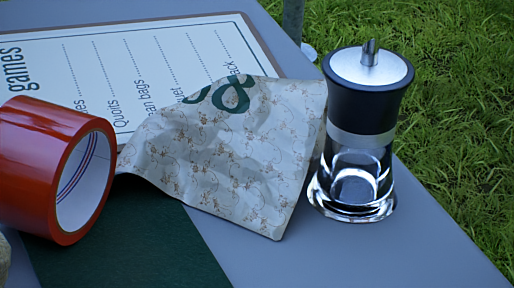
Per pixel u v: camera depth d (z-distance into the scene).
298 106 0.993
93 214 0.940
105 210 0.964
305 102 0.996
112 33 1.204
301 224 0.969
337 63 0.934
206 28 1.223
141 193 0.985
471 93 2.606
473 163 2.400
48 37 1.190
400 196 1.008
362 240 0.956
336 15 2.868
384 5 2.917
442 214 0.992
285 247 0.944
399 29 2.847
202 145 0.978
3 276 0.799
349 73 0.922
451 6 2.966
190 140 0.986
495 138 2.463
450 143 2.436
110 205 0.970
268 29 1.238
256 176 0.956
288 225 0.967
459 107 2.575
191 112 0.980
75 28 1.209
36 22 1.223
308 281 0.911
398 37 2.819
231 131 0.966
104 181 0.946
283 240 0.951
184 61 1.166
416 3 2.948
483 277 0.927
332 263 0.931
